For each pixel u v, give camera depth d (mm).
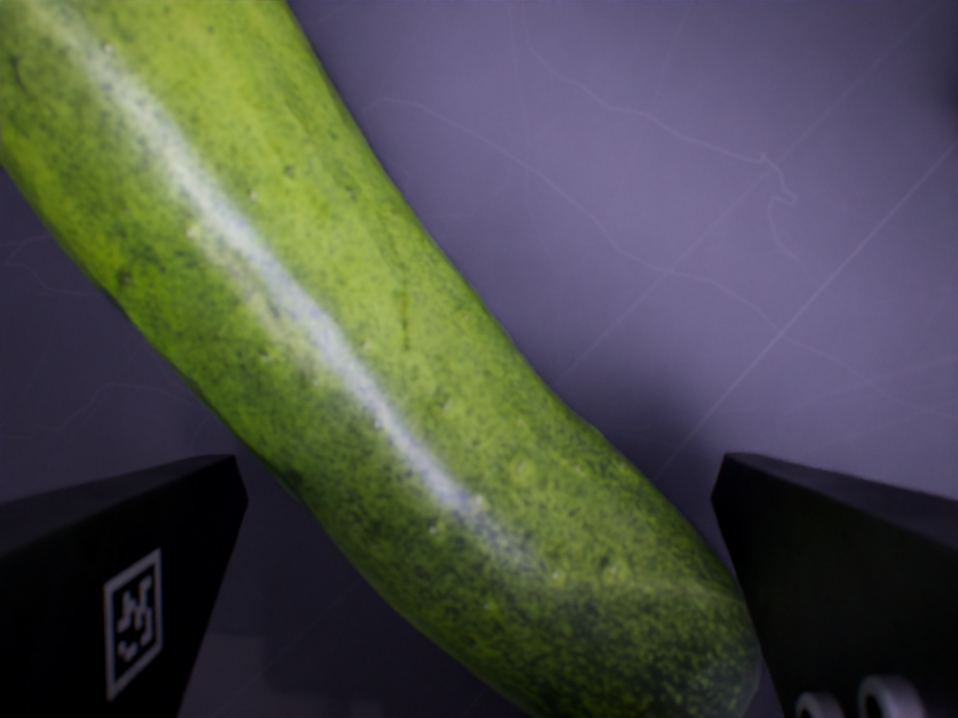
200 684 136
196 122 81
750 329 121
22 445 133
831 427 121
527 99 119
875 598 67
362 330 86
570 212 121
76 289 129
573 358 123
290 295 84
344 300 86
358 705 134
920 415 120
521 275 123
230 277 83
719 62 116
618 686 89
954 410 119
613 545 91
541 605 87
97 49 78
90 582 68
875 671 67
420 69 120
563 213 121
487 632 88
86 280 129
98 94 78
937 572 58
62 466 133
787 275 119
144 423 131
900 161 116
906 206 117
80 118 79
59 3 77
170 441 131
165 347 89
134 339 129
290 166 86
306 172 87
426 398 88
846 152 116
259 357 85
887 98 115
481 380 92
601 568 89
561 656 88
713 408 123
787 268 119
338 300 86
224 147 82
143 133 79
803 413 121
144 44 79
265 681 134
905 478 121
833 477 88
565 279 122
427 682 132
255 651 134
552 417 97
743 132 117
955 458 120
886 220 117
